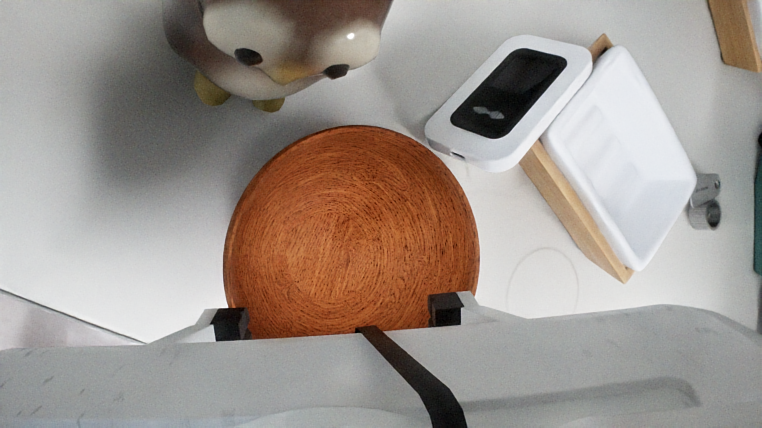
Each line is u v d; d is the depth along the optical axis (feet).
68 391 0.368
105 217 0.788
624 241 1.014
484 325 0.449
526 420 0.327
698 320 0.410
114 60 0.784
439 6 1.013
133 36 0.794
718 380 0.325
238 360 0.410
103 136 0.783
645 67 1.258
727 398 0.302
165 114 0.820
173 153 0.827
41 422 0.332
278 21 0.522
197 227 0.846
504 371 0.372
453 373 0.375
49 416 0.336
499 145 0.894
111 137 0.788
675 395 0.334
